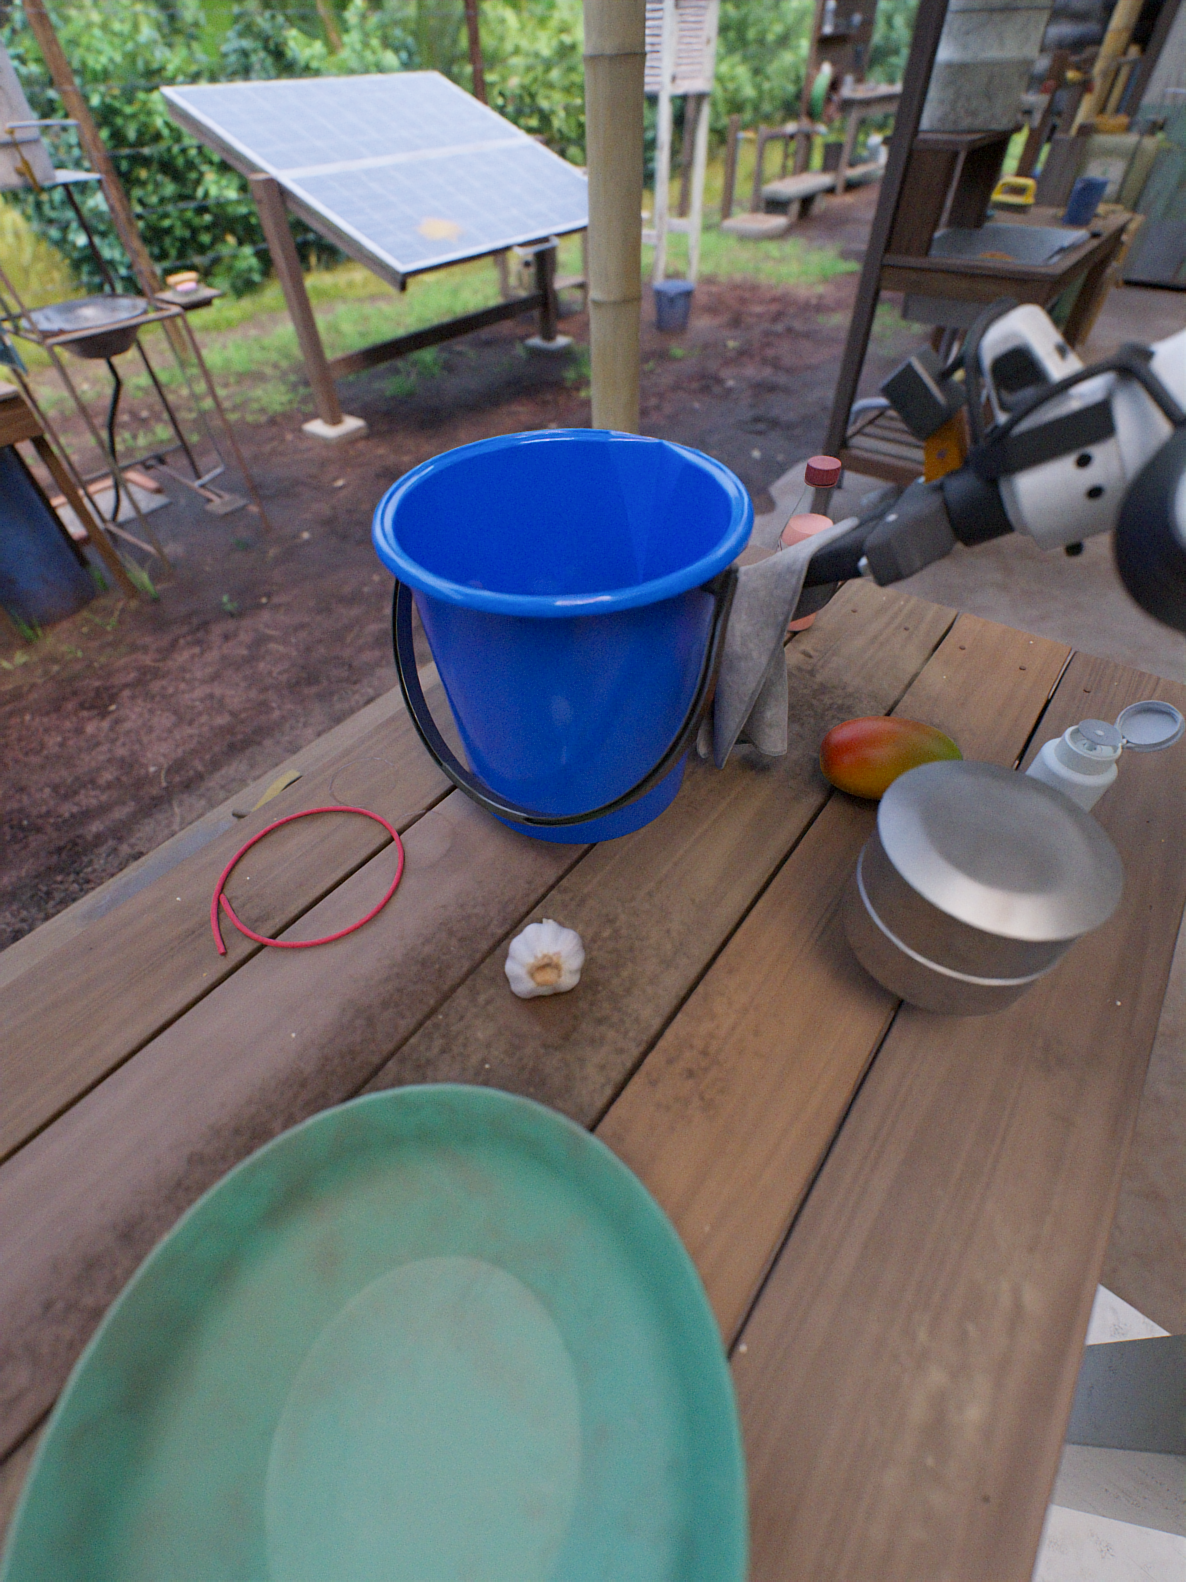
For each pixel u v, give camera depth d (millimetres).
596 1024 498
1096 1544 803
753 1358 371
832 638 812
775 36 9658
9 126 1716
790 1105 458
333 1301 386
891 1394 360
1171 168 4226
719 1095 464
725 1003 508
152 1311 337
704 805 640
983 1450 345
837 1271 396
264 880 593
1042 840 388
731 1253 403
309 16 10935
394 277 2520
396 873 588
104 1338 317
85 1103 470
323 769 683
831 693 743
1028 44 1706
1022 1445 346
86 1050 495
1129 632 2028
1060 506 367
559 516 614
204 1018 509
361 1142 396
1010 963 382
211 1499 327
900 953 421
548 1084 470
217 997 521
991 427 398
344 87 3090
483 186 2968
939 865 382
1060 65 2554
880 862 414
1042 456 358
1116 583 2208
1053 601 2147
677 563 596
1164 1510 624
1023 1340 373
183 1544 314
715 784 657
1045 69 4632
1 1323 389
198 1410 342
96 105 4228
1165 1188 1058
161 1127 458
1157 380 319
